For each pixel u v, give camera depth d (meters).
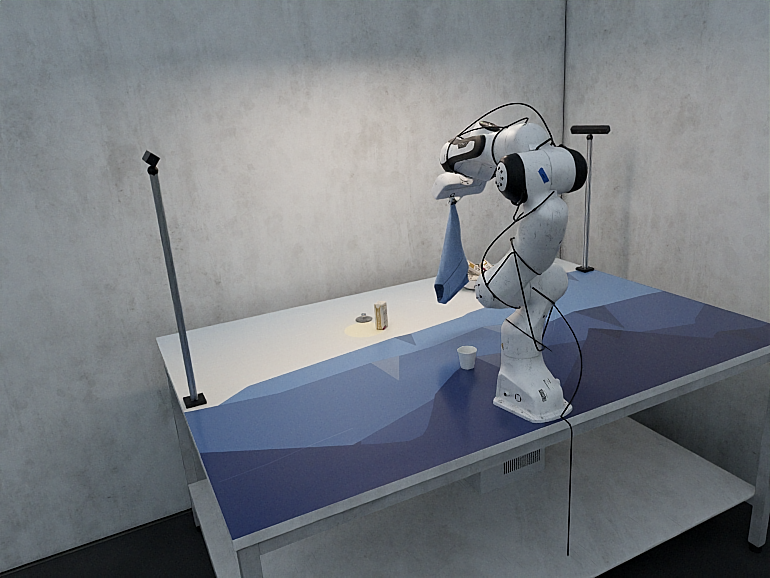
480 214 3.085
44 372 2.344
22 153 2.135
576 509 2.240
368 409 1.743
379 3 2.579
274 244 2.633
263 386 1.924
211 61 2.338
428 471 1.456
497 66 2.915
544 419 1.614
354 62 2.593
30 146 2.140
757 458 2.569
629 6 2.691
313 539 2.181
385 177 2.793
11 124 2.100
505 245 3.207
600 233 3.107
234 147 2.456
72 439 2.453
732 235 2.472
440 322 2.339
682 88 2.541
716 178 2.485
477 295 1.630
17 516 2.430
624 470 2.440
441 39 2.749
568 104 3.128
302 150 2.586
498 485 2.383
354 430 1.641
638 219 2.876
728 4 2.303
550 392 1.638
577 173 1.432
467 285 2.655
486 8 2.812
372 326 2.346
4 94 2.070
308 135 2.581
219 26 2.320
